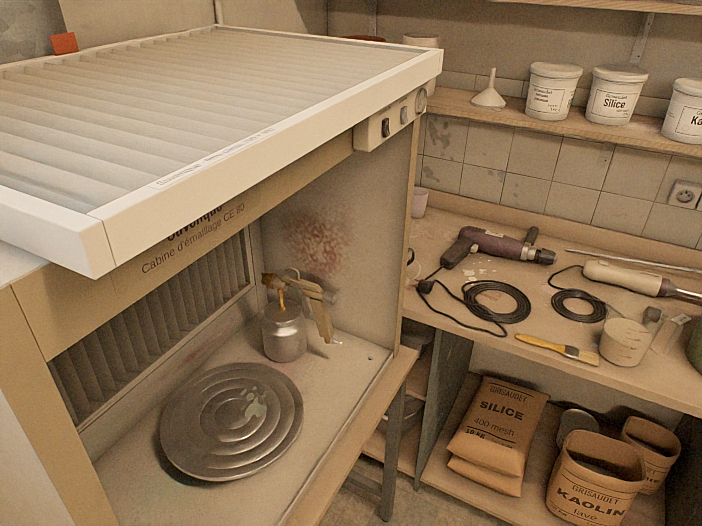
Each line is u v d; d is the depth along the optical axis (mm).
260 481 984
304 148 527
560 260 1568
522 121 1346
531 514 1664
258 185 551
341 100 571
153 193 363
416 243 1642
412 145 961
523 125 1350
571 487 1549
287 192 608
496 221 1761
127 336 1010
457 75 1597
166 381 1145
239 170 441
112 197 383
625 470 1598
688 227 1490
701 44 1271
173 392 1171
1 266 350
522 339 1247
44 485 443
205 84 642
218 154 427
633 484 1451
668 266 1484
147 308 1038
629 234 1572
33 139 501
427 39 1426
